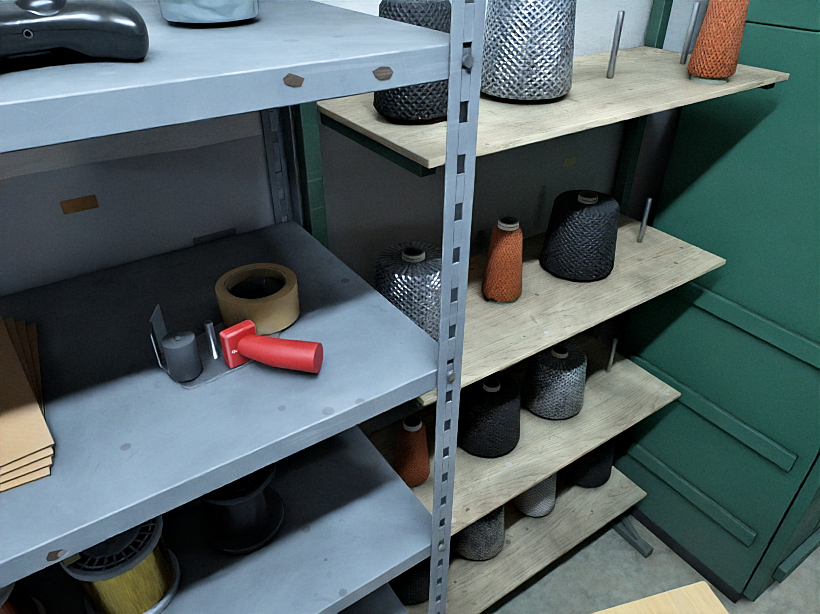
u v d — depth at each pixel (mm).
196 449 605
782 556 1600
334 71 463
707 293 1489
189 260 930
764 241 1345
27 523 532
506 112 901
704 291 1495
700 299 1511
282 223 1039
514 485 1305
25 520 535
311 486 988
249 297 761
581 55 1268
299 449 640
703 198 1436
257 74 432
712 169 1395
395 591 1467
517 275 1147
